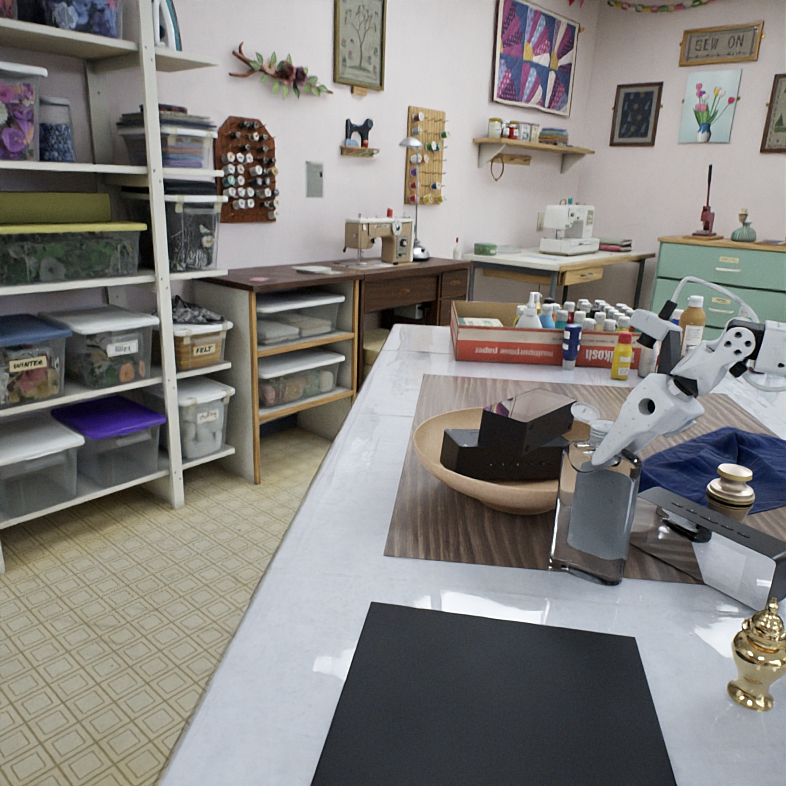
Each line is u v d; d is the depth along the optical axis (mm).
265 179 2578
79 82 2050
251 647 546
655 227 4338
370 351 2755
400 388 1248
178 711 1426
